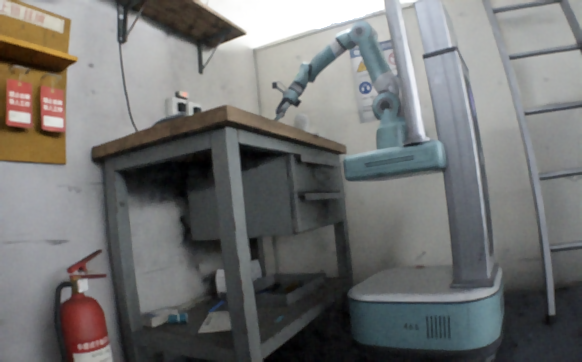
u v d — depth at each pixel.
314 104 2.000
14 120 0.814
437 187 1.701
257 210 1.232
